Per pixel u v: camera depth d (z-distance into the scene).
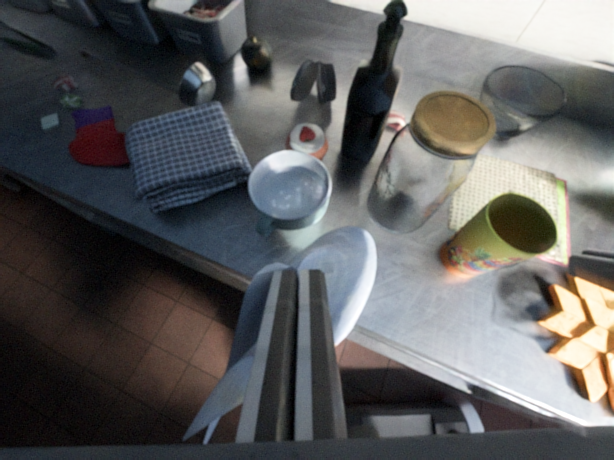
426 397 1.037
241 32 0.588
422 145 0.255
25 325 1.137
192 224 0.416
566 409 0.313
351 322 0.266
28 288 1.207
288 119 0.517
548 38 0.456
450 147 0.239
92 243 1.307
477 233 0.300
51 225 1.348
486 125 0.250
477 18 0.473
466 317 0.358
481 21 0.475
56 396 1.024
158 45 0.620
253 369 0.054
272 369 0.053
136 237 1.108
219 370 1.072
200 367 1.076
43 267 1.251
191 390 1.040
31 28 0.651
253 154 0.478
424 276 0.383
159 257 1.279
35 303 1.178
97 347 1.103
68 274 1.238
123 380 1.052
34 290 1.203
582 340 0.329
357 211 0.429
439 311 0.362
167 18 0.527
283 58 0.602
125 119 0.514
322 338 0.061
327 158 0.476
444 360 0.335
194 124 0.419
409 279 0.381
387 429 0.836
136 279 1.231
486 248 0.295
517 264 0.392
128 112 0.522
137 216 0.421
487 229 0.283
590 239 0.411
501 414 1.014
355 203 0.435
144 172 0.376
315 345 0.059
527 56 0.471
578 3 0.406
